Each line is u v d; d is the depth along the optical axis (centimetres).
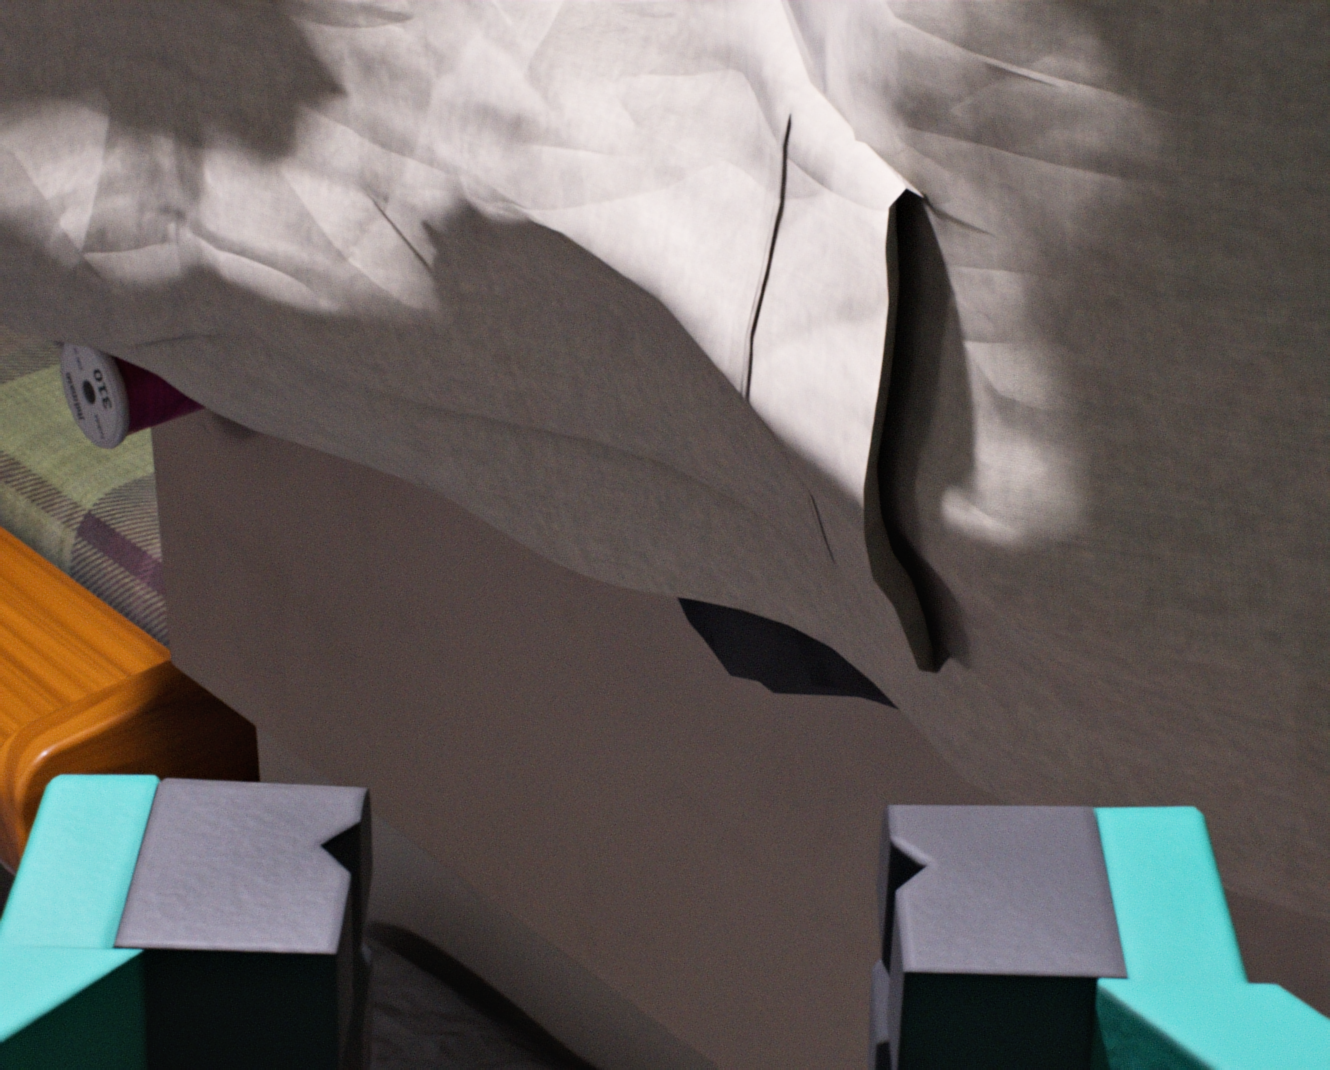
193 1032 15.2
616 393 62.7
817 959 90.9
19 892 15.4
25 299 80.1
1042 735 55.3
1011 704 55.2
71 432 139.7
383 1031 108.2
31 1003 14.5
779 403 54.2
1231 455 50.3
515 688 99.1
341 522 104.4
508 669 99.1
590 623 94.9
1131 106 48.0
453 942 113.0
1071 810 16.3
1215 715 53.0
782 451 55.9
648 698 93.7
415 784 105.5
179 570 114.0
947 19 49.2
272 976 15.1
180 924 15.2
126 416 103.8
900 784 85.7
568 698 97.0
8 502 138.7
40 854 15.7
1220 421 50.0
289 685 110.2
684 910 95.4
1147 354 49.7
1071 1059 15.2
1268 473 50.3
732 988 94.6
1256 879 56.3
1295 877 55.5
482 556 98.4
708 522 63.6
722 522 63.2
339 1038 15.3
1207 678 52.4
